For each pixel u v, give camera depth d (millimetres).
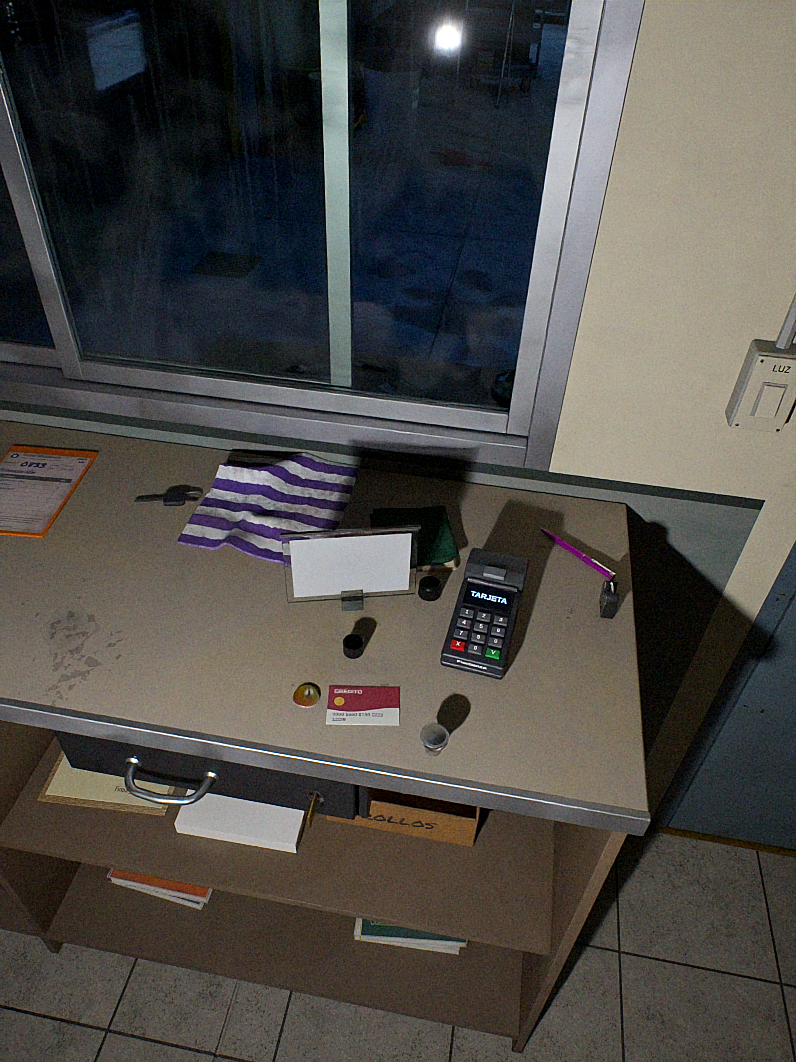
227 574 1053
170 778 936
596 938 1616
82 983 1520
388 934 1474
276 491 1178
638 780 836
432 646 969
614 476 1175
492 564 1003
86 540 1096
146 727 865
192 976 1536
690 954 1598
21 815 1303
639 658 1434
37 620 980
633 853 1758
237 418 1229
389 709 894
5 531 1100
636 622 1373
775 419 1018
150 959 1475
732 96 824
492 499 1197
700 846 1776
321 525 1131
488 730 878
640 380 1062
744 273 943
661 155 873
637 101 843
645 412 1093
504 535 1134
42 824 1292
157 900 1550
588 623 1007
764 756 1563
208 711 885
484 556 1014
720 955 1598
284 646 961
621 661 961
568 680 936
